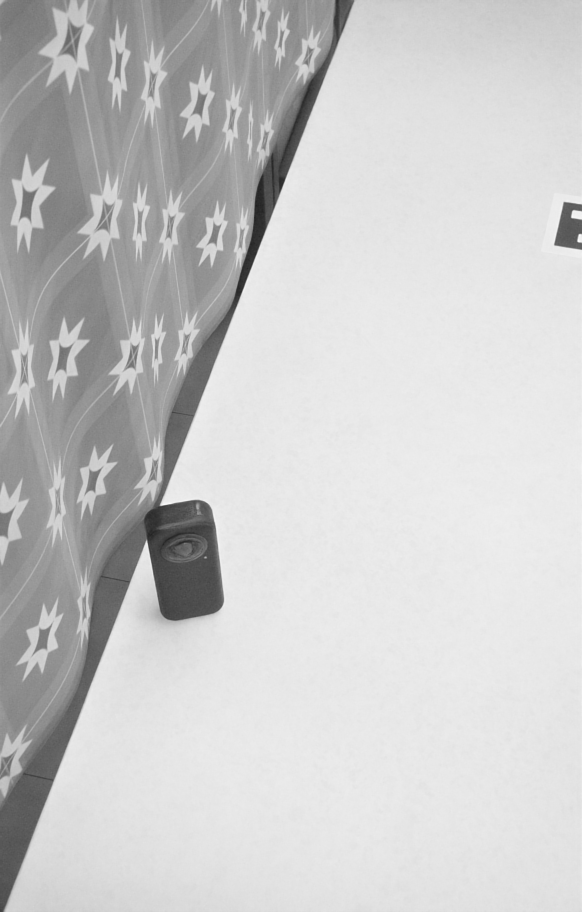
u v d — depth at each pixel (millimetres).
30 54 728
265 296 1198
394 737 951
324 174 1287
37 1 715
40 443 829
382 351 1157
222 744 952
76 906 889
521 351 1152
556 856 898
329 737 952
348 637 998
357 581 1025
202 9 972
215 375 1147
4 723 890
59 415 884
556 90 1347
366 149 1305
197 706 969
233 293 1194
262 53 1198
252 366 1152
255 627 1005
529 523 1051
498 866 895
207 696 974
